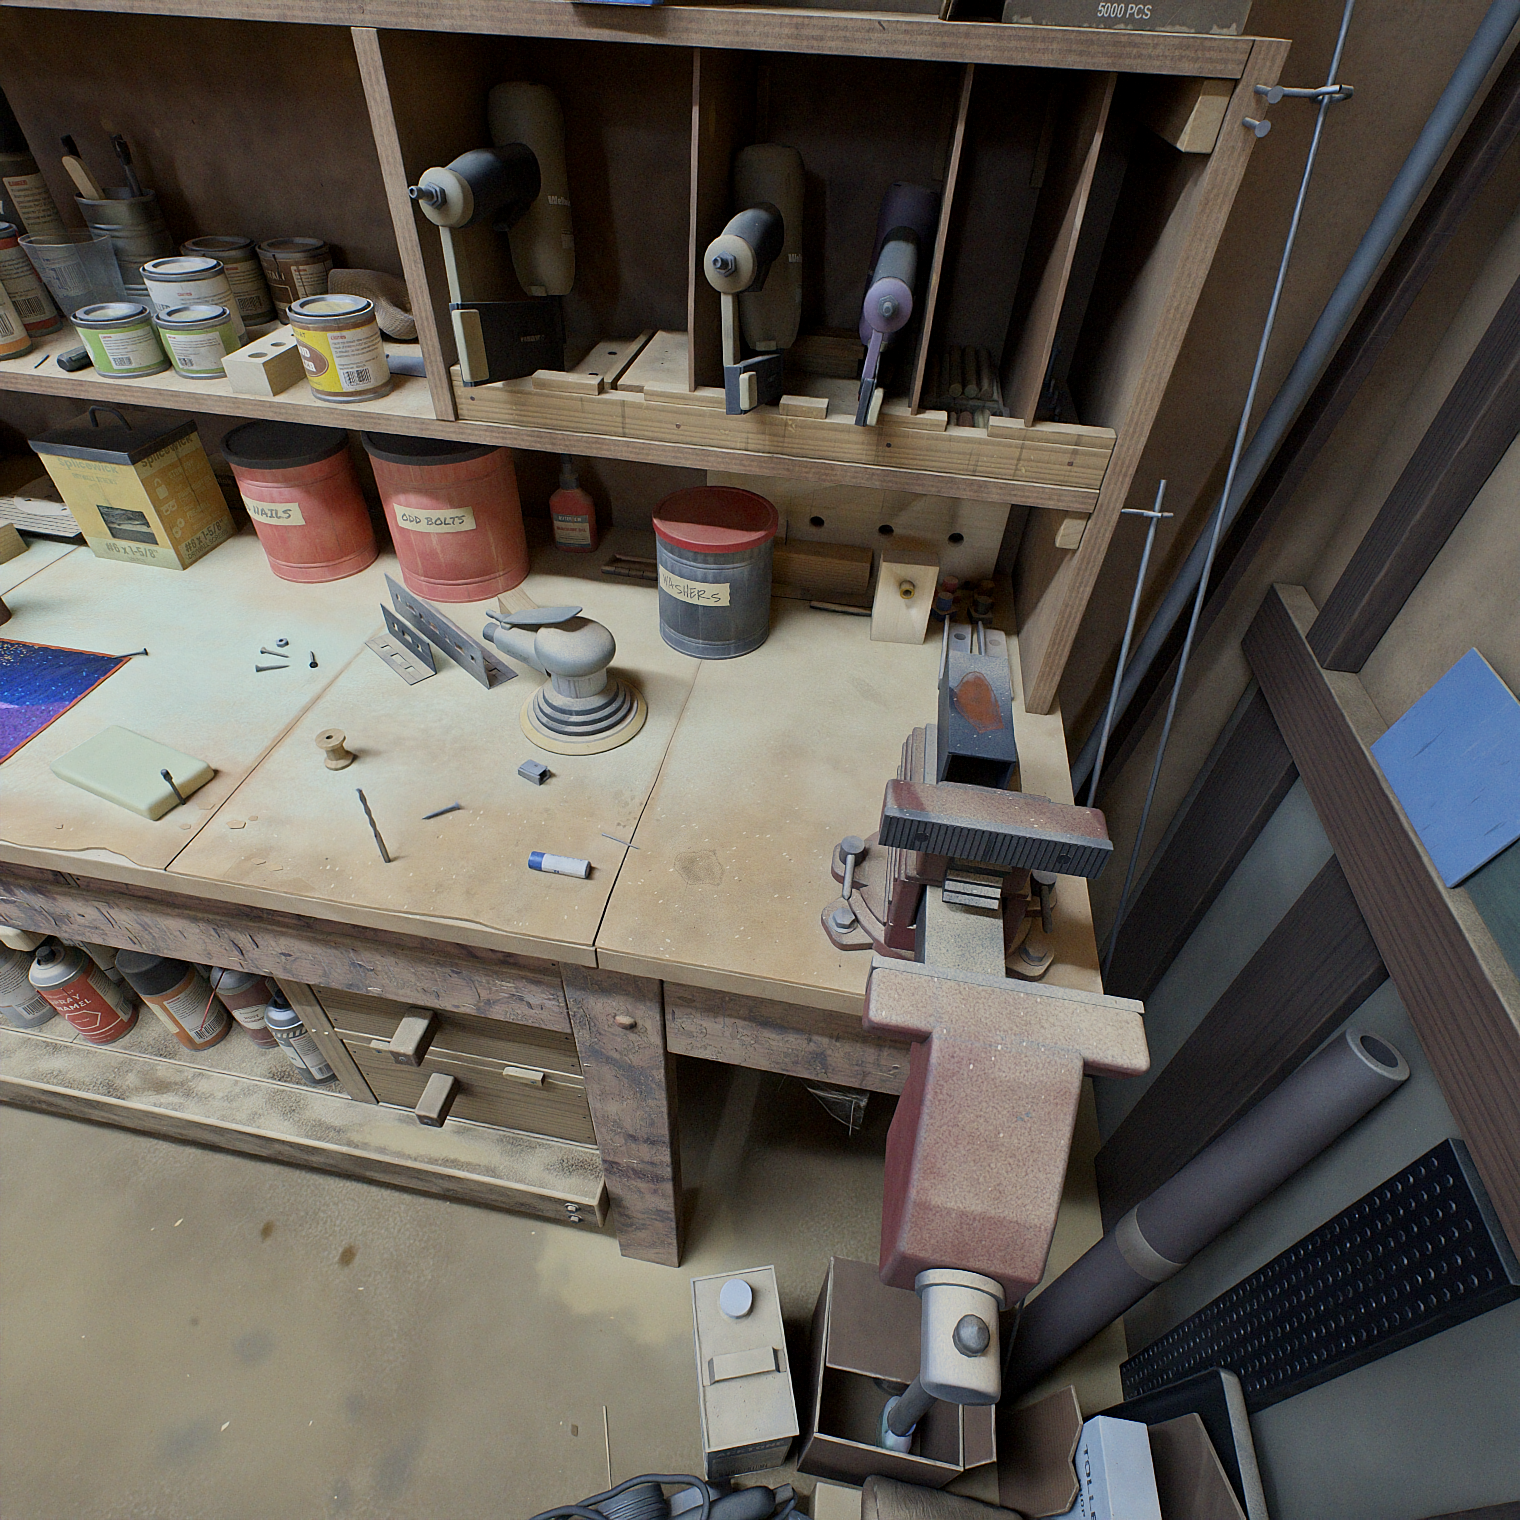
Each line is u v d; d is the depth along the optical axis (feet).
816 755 2.607
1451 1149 2.089
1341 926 2.655
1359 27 2.256
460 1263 4.016
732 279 1.962
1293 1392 2.609
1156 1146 3.730
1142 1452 2.792
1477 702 2.238
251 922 2.520
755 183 2.274
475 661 2.746
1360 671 2.858
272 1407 3.588
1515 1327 1.909
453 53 2.167
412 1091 3.495
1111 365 2.348
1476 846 2.122
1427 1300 2.093
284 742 2.558
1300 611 3.159
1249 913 3.351
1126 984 4.358
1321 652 2.889
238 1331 3.783
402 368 2.749
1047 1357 3.352
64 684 2.714
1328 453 2.974
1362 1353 2.295
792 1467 3.507
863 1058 2.403
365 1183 4.264
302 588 3.195
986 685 1.993
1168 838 4.255
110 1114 3.729
